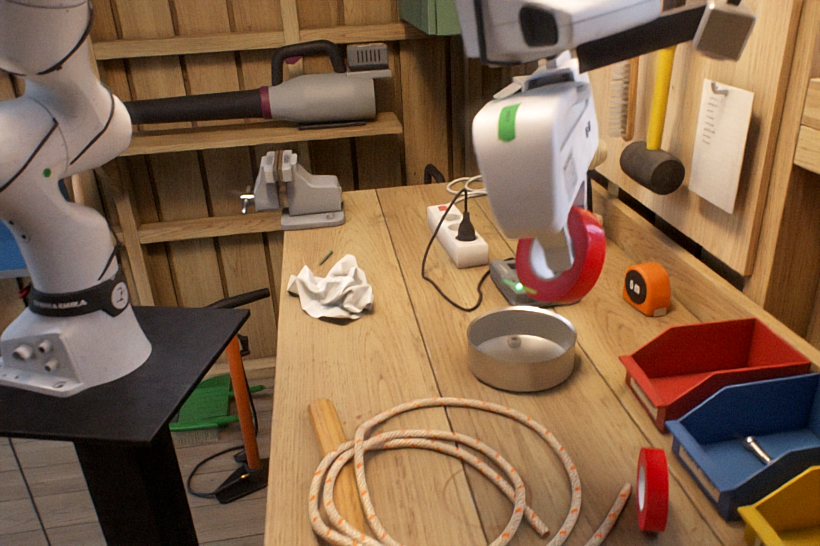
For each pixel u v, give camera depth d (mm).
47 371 931
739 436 721
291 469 716
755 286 854
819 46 711
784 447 707
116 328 950
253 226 2227
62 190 2015
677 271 1001
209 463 2066
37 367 952
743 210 841
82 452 1025
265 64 2086
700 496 655
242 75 2111
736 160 811
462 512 650
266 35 1988
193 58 2048
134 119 1891
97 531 1837
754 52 788
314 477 671
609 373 849
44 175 823
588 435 744
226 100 1905
